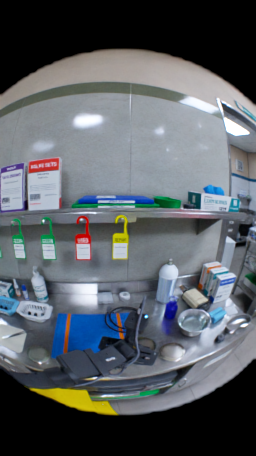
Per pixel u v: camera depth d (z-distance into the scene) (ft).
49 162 1.797
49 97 1.871
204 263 3.114
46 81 1.681
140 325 1.125
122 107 2.148
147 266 2.938
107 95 2.040
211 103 2.217
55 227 2.548
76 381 0.556
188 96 2.143
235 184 13.088
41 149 2.177
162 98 2.144
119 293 2.961
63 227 2.567
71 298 2.725
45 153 2.209
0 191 1.758
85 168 2.374
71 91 1.909
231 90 1.966
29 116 1.930
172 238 2.859
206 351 1.498
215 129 2.396
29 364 1.152
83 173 2.390
